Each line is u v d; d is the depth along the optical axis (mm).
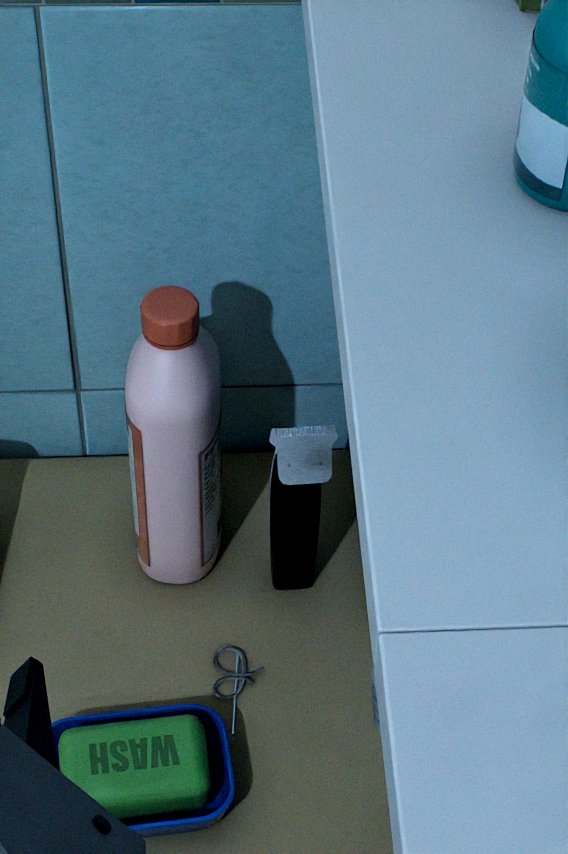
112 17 917
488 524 516
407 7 679
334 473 1184
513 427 541
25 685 558
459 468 530
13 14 911
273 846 1002
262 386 1160
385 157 621
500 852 447
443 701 476
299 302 1097
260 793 1024
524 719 473
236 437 1197
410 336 564
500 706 476
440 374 554
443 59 659
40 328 1097
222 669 1074
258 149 996
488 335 566
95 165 996
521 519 518
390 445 534
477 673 482
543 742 469
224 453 1191
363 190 609
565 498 524
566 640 491
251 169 1007
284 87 962
